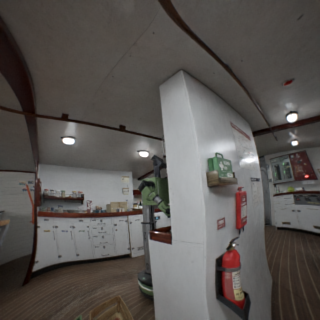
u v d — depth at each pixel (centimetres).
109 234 255.9
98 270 191.9
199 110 92.9
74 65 79.1
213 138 95.4
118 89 115.9
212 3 51.9
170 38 66.6
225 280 64.5
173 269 82.8
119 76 100.2
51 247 183.2
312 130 181.4
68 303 123.2
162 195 154.3
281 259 168.5
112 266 214.7
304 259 171.1
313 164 270.0
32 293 143.6
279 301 115.7
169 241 88.8
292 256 175.2
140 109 150.3
